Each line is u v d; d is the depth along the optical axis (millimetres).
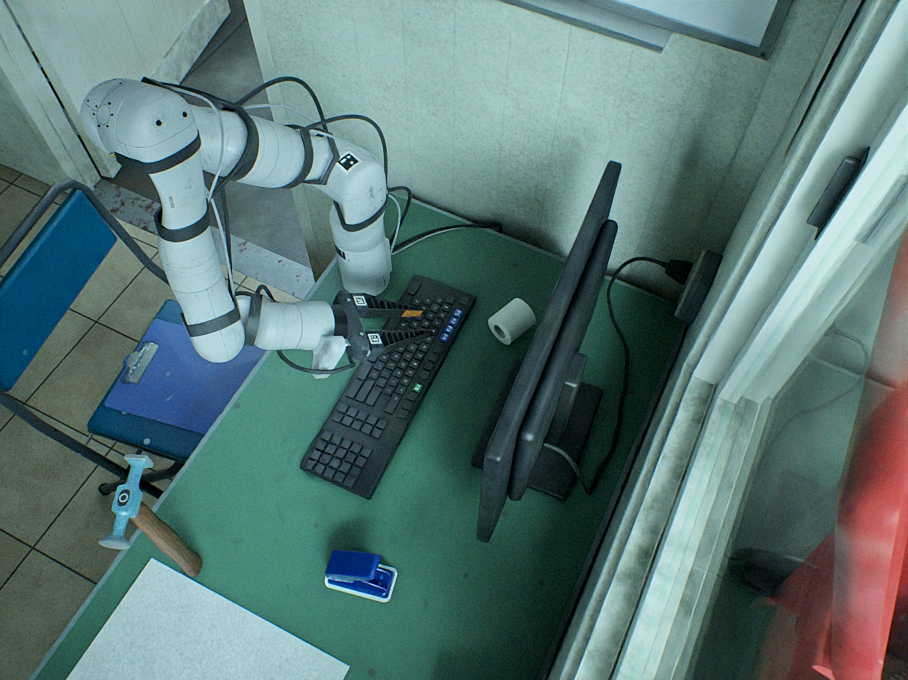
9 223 2503
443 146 1551
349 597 1210
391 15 1345
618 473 1326
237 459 1323
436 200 1700
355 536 1260
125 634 1172
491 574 1233
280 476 1309
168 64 2739
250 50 2956
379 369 1398
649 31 1109
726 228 1382
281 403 1379
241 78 2876
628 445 1353
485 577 1231
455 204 1680
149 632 1174
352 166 1230
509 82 1344
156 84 918
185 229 954
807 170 759
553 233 1608
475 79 1373
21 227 1494
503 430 910
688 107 1219
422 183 1675
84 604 1198
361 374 1394
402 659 1166
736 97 1167
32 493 2045
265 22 1501
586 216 1081
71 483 2061
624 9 1117
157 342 1754
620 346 1456
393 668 1159
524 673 1159
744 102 1168
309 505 1285
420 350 1420
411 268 1537
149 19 2591
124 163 881
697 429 1073
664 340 1465
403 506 1287
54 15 2159
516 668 1163
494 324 1430
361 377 1391
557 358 1019
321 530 1263
